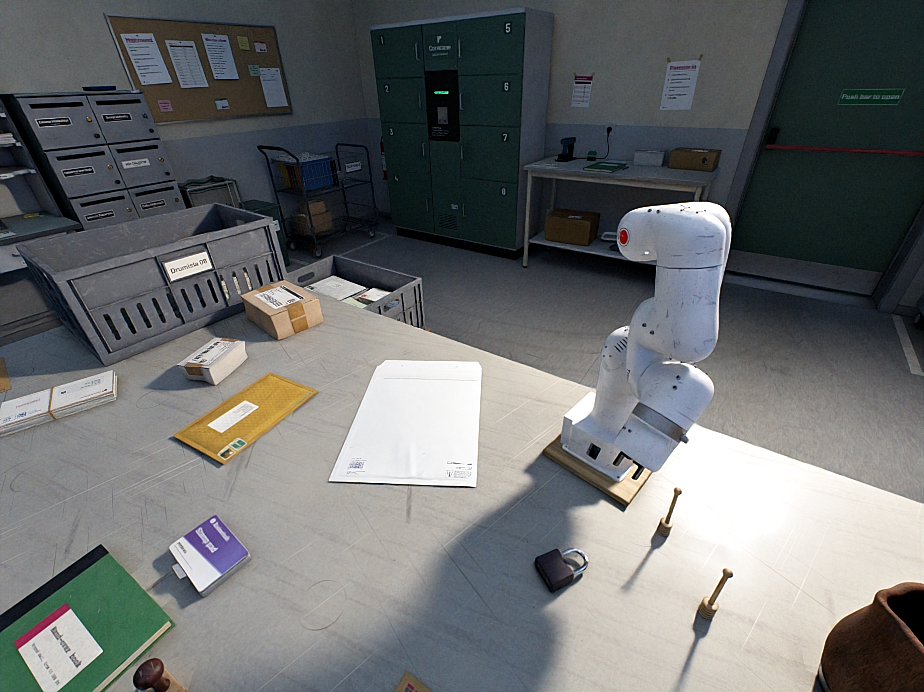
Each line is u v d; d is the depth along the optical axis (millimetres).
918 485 1689
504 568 666
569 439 837
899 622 428
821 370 2348
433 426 928
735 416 2054
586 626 593
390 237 4542
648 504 757
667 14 2833
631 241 609
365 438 908
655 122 3151
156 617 594
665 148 3190
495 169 3529
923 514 726
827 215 2988
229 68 3407
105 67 2819
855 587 628
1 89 2478
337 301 1493
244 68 3506
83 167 2570
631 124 3247
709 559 669
